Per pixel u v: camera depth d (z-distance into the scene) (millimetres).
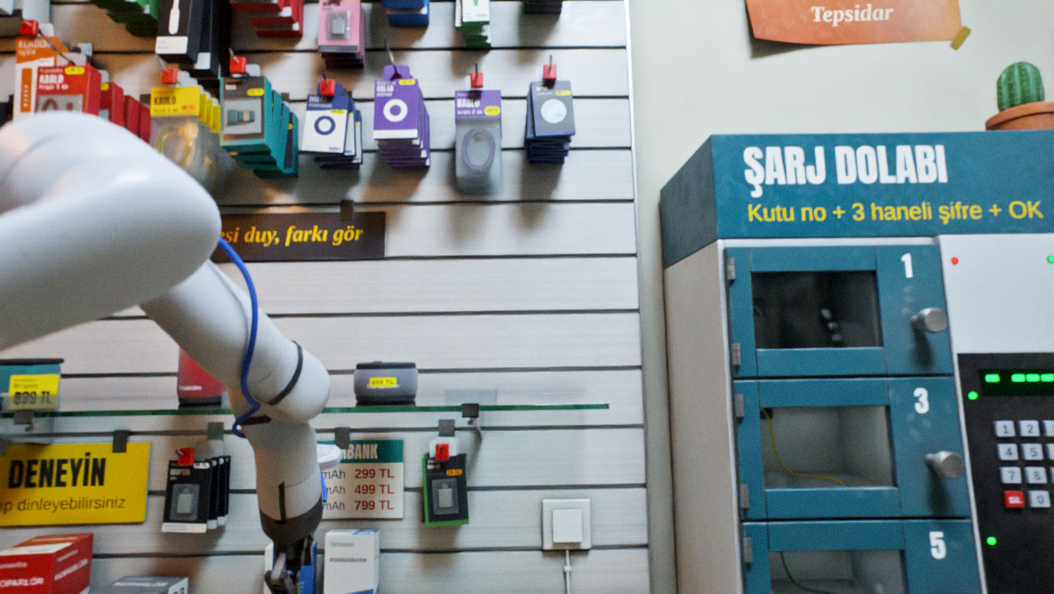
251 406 576
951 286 703
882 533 666
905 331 696
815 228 726
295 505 643
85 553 872
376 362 789
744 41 1047
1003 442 678
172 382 941
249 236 967
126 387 939
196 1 915
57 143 297
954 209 730
